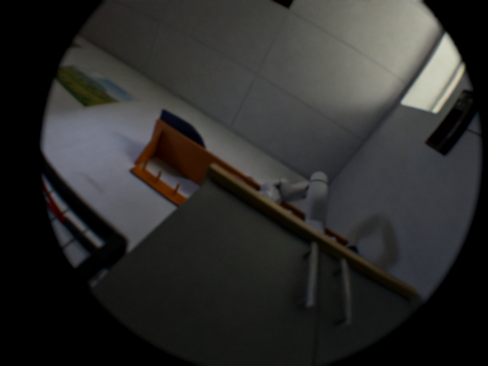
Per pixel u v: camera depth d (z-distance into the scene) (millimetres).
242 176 1072
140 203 880
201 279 313
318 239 524
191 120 1834
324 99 1733
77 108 1141
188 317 255
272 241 466
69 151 868
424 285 531
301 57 1666
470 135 667
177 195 1013
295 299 363
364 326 369
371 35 1463
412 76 1474
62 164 790
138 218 815
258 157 1899
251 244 428
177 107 1911
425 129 1012
